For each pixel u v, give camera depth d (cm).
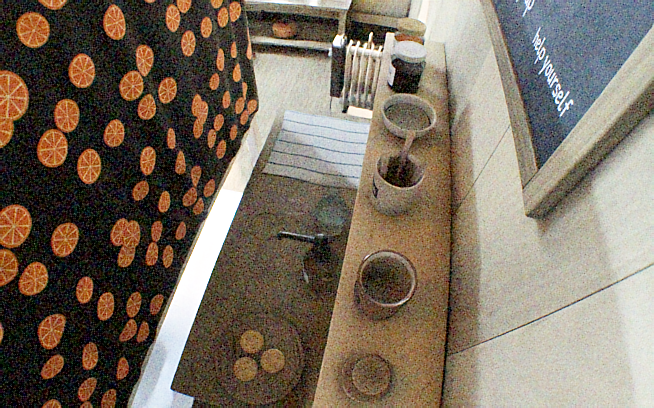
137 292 65.3
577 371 17.1
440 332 42.9
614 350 14.7
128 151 54.8
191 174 80.7
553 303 21.5
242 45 92.2
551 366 19.7
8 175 32.8
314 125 115.6
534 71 28.4
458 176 53.8
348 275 47.4
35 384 39.2
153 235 68.6
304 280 84.8
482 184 41.9
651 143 14.7
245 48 94.0
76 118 42.2
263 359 71.2
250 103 110.7
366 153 60.3
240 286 83.2
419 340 42.4
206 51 72.7
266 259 87.7
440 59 79.1
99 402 54.0
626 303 14.7
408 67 67.1
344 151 109.2
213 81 79.9
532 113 28.0
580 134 19.4
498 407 24.9
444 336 42.6
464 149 52.8
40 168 37.1
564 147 21.2
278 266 86.7
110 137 49.7
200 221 90.3
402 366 40.4
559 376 18.6
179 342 130.6
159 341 130.2
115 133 50.5
